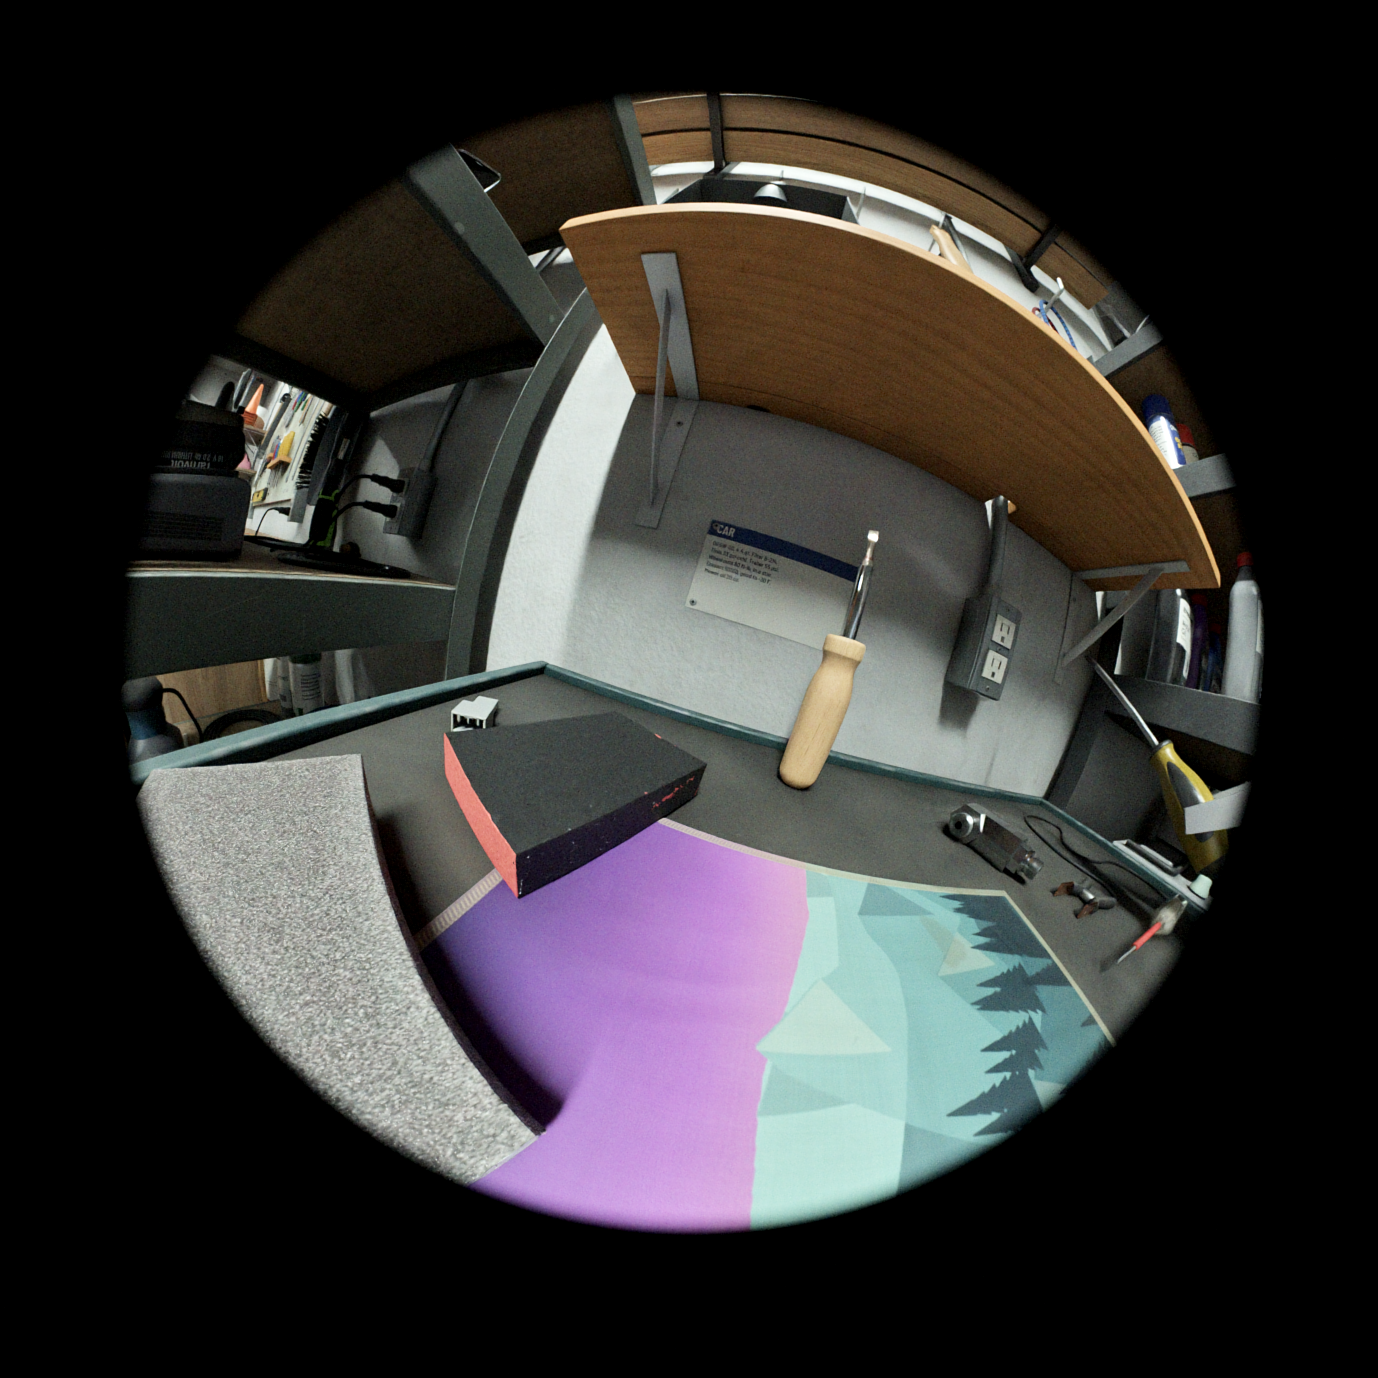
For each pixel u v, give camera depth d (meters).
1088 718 0.212
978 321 0.064
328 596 0.122
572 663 0.319
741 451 0.269
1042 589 0.234
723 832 0.124
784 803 0.161
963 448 0.180
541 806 0.079
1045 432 0.102
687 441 0.274
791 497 0.270
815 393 0.205
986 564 0.246
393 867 0.050
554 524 0.302
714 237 0.075
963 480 0.221
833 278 0.086
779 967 0.059
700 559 0.288
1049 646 0.240
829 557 0.272
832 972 0.057
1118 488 0.079
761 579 0.283
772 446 0.264
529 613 0.319
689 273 0.107
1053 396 0.072
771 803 0.158
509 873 0.062
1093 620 0.218
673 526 0.288
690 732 0.236
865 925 0.076
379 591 0.166
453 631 0.264
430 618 0.230
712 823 0.129
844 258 0.069
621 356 0.208
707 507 0.281
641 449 0.281
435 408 0.303
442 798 0.085
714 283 0.114
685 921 0.072
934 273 0.052
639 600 0.301
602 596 0.306
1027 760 0.261
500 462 0.242
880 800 0.187
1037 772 0.260
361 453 0.335
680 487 0.282
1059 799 0.224
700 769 0.138
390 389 0.258
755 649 0.294
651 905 0.076
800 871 0.104
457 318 0.164
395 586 0.181
